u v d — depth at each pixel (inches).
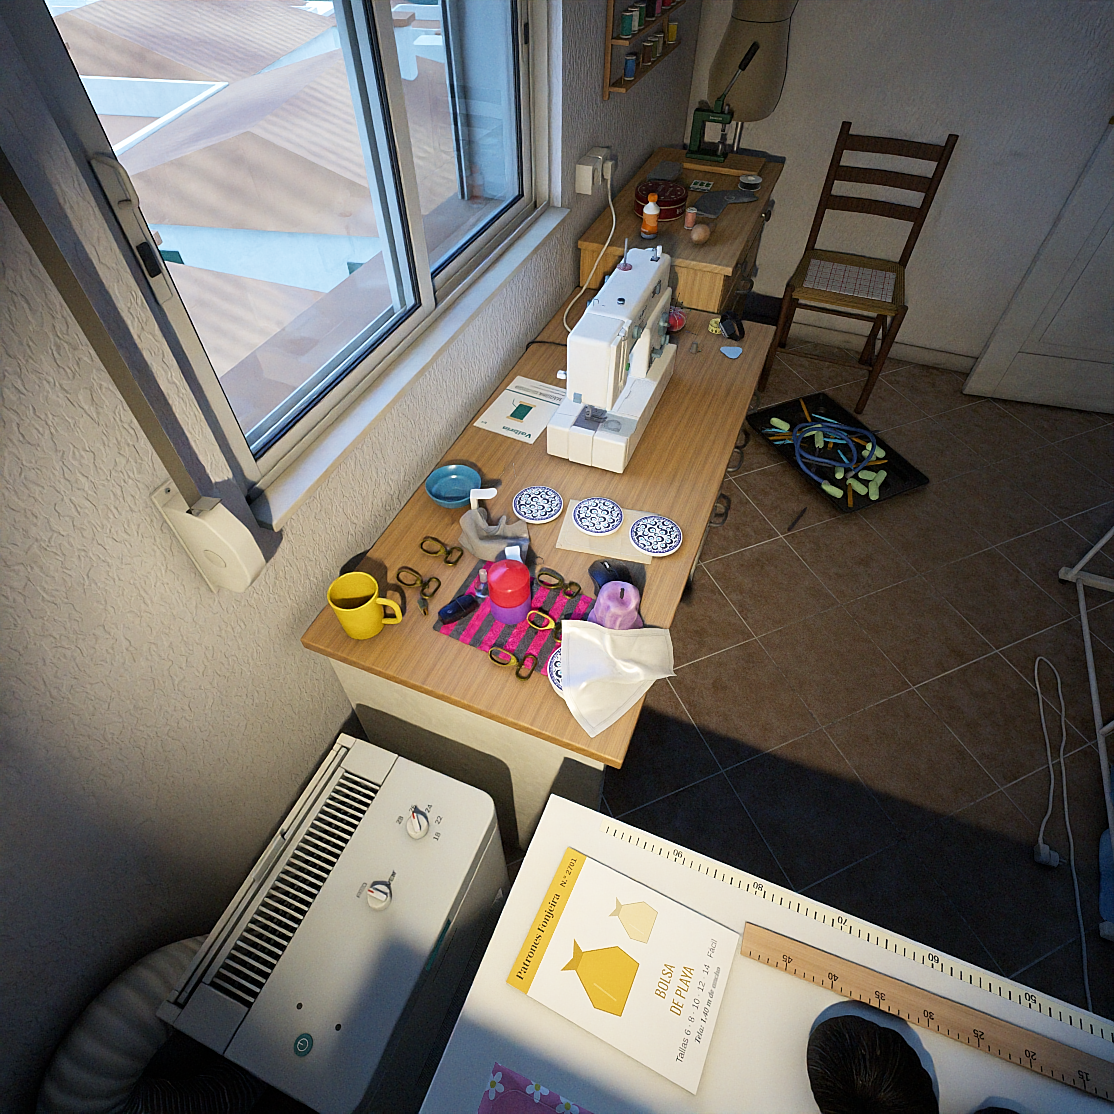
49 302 24.04
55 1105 32.85
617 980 28.56
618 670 40.87
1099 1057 26.99
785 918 30.31
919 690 73.31
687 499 51.53
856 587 82.76
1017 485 94.88
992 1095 26.20
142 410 26.81
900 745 69.10
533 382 61.48
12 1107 33.52
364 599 44.03
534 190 64.66
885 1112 24.15
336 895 34.54
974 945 57.16
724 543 87.59
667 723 70.72
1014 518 90.59
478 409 61.61
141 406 26.72
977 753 68.53
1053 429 103.17
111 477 28.41
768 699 72.59
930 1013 27.80
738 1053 27.07
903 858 61.80
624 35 64.15
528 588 42.02
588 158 67.14
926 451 99.74
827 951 29.45
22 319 23.37
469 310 52.78
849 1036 25.56
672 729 70.27
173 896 40.63
